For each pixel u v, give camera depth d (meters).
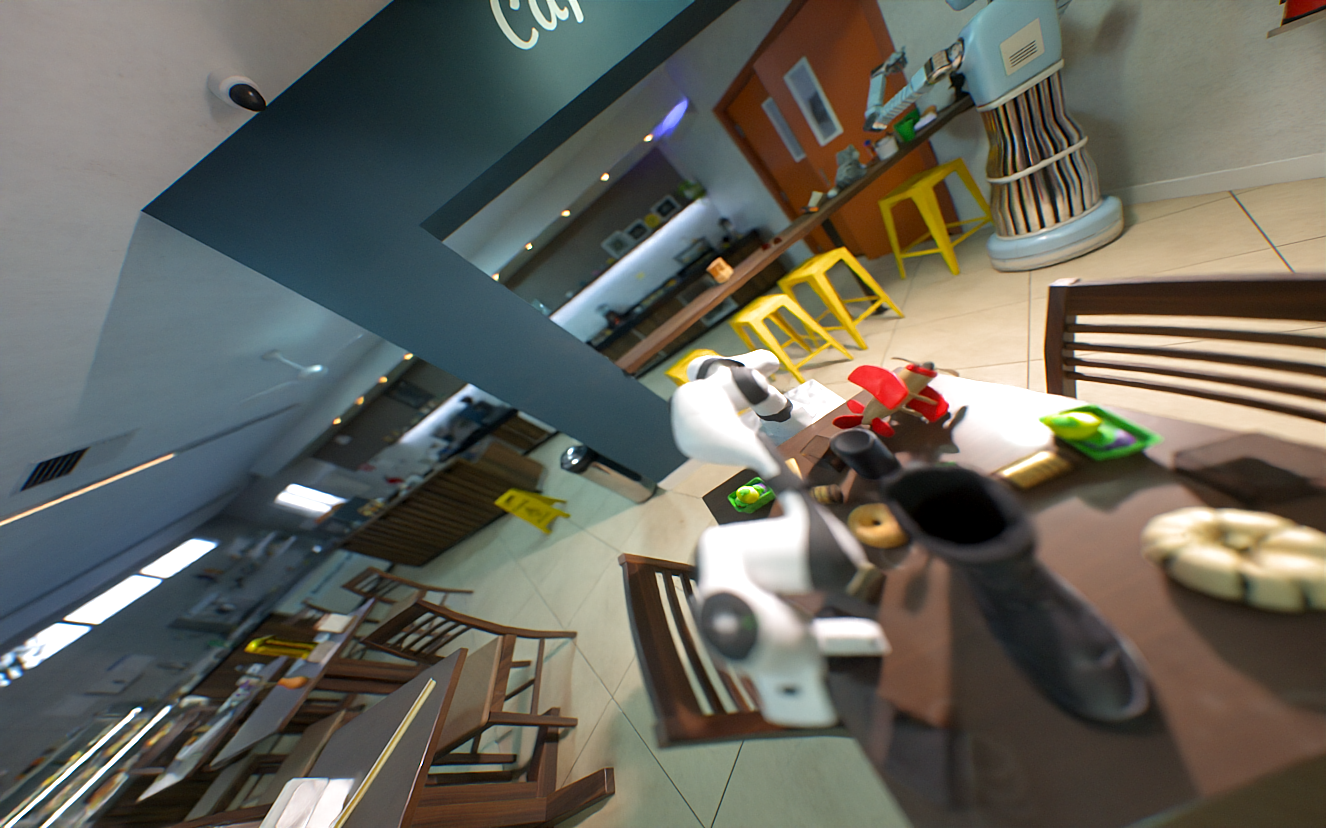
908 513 0.415
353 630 2.080
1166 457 0.471
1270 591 0.313
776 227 3.792
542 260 4.243
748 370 0.613
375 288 1.372
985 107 1.431
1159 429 0.498
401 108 1.186
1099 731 0.347
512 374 1.674
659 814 1.028
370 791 0.916
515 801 1.128
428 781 1.244
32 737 3.674
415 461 5.942
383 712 1.169
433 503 3.621
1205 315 0.524
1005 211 1.675
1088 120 1.606
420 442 5.708
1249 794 0.397
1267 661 0.322
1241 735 0.304
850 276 3.174
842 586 0.320
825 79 2.156
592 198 3.794
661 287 4.441
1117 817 0.310
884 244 2.951
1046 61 1.270
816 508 0.369
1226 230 1.338
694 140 3.394
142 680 4.362
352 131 1.174
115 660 4.343
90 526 2.887
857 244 3.328
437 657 1.583
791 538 0.348
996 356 1.539
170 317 1.561
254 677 2.430
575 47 1.256
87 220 1.029
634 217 4.081
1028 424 0.613
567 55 1.258
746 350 3.334
